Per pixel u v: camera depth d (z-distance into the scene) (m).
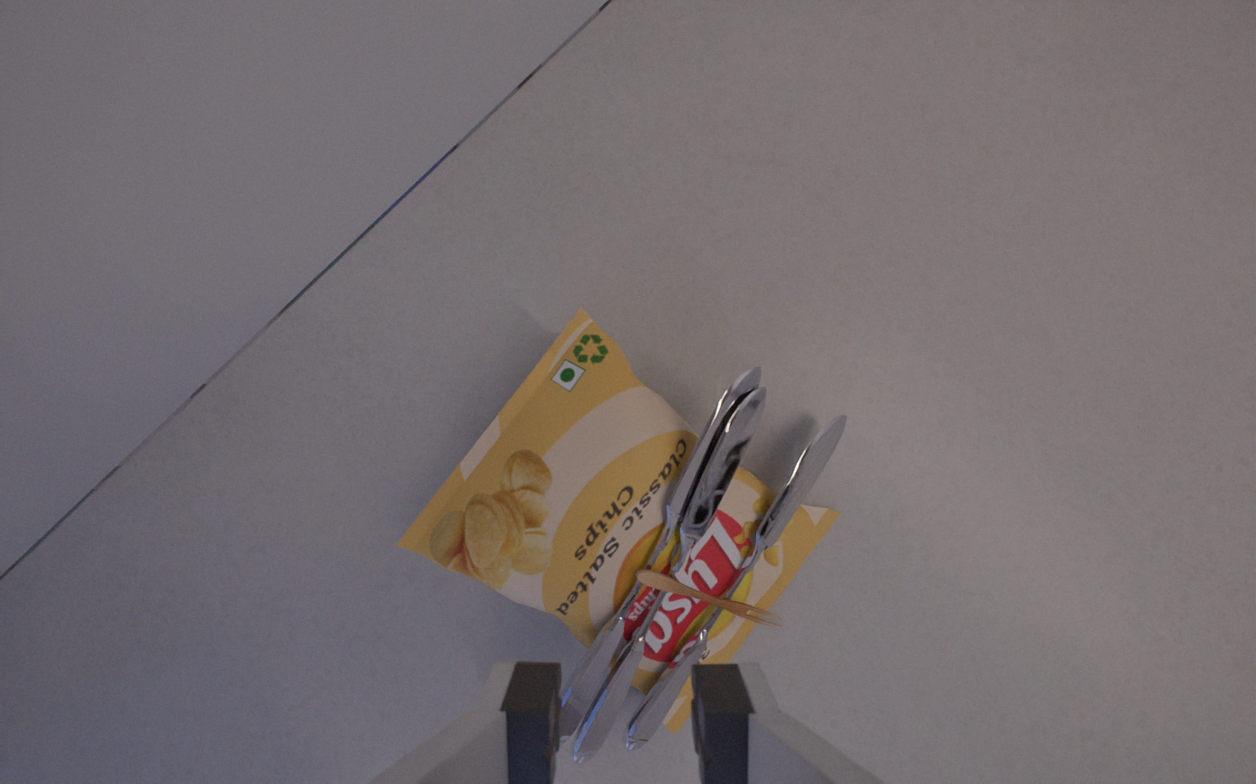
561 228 0.239
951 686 0.215
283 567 0.235
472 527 0.182
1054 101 0.230
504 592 0.186
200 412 0.242
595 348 0.191
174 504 0.240
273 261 0.216
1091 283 0.223
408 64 0.190
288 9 0.146
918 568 0.219
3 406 0.176
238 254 0.200
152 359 0.208
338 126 0.188
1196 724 0.209
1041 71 0.231
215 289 0.205
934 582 0.219
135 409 0.223
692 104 0.239
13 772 0.236
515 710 0.090
